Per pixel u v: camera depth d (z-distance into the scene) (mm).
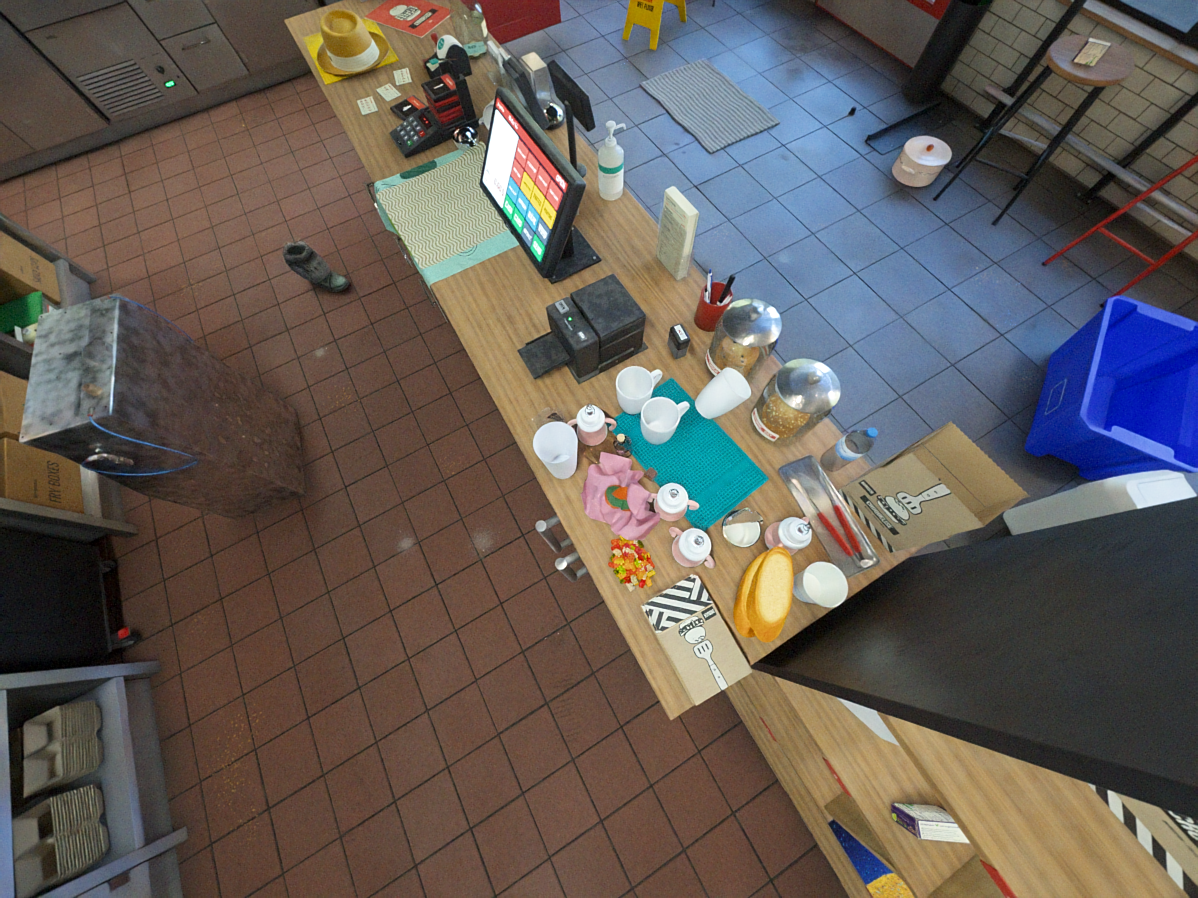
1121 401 1933
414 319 2311
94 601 1668
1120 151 2304
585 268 1221
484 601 1766
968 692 420
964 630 537
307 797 1541
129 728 1515
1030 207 2447
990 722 365
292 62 3103
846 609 912
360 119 1512
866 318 2209
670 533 913
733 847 1447
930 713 428
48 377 1247
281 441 1918
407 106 1505
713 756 1542
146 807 1483
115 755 1463
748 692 1205
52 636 1485
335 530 1899
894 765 814
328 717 1632
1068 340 1990
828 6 3187
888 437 1966
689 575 906
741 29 3192
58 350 1281
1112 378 2028
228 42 2830
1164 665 317
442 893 1430
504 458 1996
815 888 1401
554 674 1658
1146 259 1985
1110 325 1887
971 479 763
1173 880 451
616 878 1428
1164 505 535
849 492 923
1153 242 2328
